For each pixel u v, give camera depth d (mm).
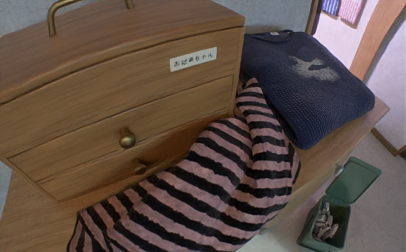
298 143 283
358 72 1278
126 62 164
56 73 135
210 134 238
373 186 1004
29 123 144
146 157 261
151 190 204
